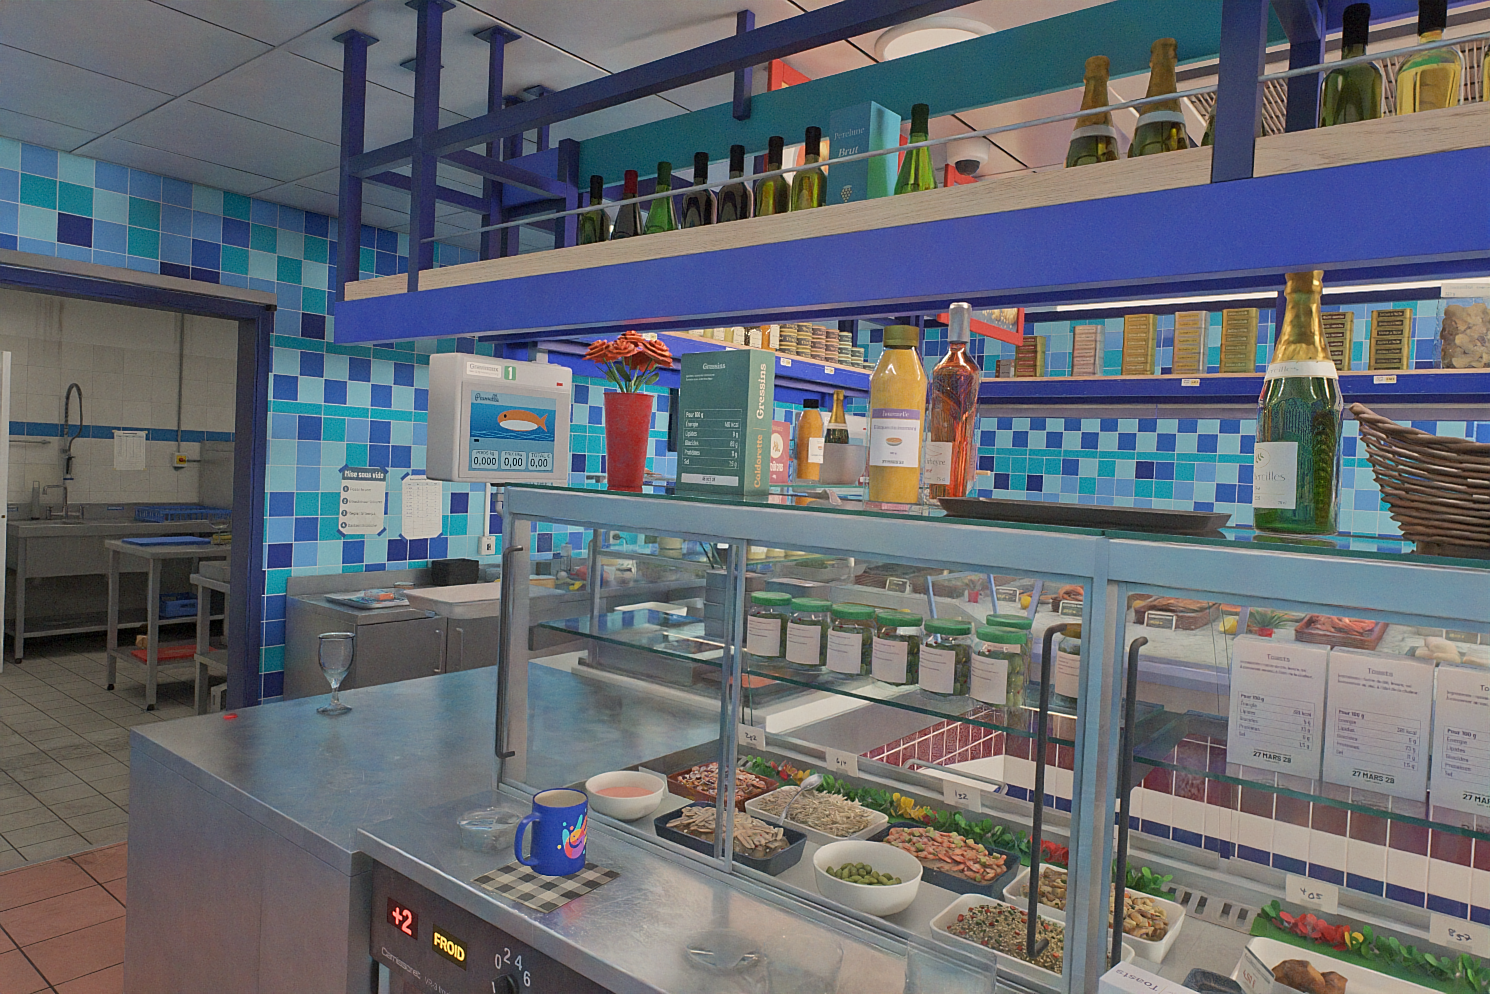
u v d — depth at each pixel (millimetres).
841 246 1362
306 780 1821
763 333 3117
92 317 7001
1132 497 5490
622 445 1710
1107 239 1127
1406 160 944
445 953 1374
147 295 3493
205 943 1843
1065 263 1158
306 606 3855
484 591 2664
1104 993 882
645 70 1617
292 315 3926
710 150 2107
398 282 2092
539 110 1792
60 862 3389
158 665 5321
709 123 2109
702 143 2122
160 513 6839
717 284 1509
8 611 6697
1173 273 1080
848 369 3410
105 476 7120
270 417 3877
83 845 3536
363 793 1767
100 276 3332
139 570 6725
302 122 2866
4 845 3505
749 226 1471
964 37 2077
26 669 6075
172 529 6859
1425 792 959
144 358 7283
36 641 6836
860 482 3003
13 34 2321
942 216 1265
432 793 1783
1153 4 1519
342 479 4132
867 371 3512
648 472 2841
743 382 1541
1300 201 1002
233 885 1769
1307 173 998
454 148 1999
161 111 2818
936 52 1760
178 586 7557
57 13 2193
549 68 2377
